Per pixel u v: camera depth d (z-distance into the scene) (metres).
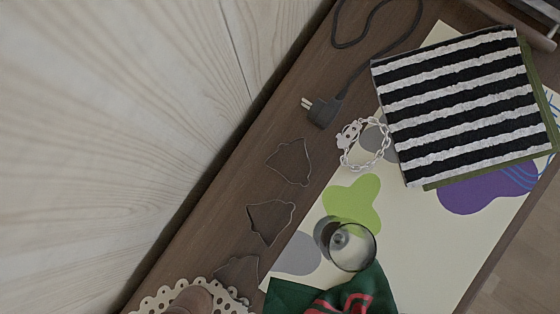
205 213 0.713
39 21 0.209
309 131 0.723
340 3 0.733
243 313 0.699
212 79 0.479
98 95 0.292
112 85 0.300
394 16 0.738
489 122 0.714
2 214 0.279
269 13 0.522
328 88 0.729
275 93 0.729
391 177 0.715
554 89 0.728
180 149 0.530
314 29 0.846
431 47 0.725
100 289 0.597
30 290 0.391
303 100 0.699
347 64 0.732
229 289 0.699
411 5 0.740
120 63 0.292
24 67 0.218
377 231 0.708
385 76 0.723
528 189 0.713
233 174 0.718
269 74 0.725
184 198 0.717
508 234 0.710
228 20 0.417
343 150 0.721
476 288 0.703
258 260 0.697
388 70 0.723
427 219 0.709
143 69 0.325
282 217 0.712
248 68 0.585
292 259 0.704
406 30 0.736
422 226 0.708
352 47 0.734
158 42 0.321
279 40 0.646
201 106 0.501
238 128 0.765
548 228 1.543
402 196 0.712
